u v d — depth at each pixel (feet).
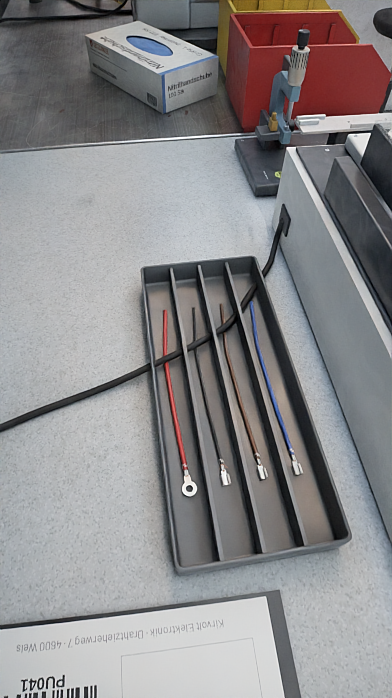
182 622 0.931
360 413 1.125
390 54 7.489
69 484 1.123
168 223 1.761
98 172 1.980
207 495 1.069
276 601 0.958
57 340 1.402
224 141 2.152
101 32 2.518
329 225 1.215
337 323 1.210
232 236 1.715
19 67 2.702
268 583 0.988
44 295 1.520
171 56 2.296
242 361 1.347
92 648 0.901
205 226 1.751
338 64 1.964
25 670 0.874
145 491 1.114
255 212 1.809
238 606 0.950
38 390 1.291
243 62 1.995
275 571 1.004
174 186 1.916
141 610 0.946
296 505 1.015
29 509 1.084
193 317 1.436
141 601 0.965
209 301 1.495
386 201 1.050
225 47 2.455
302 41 1.505
